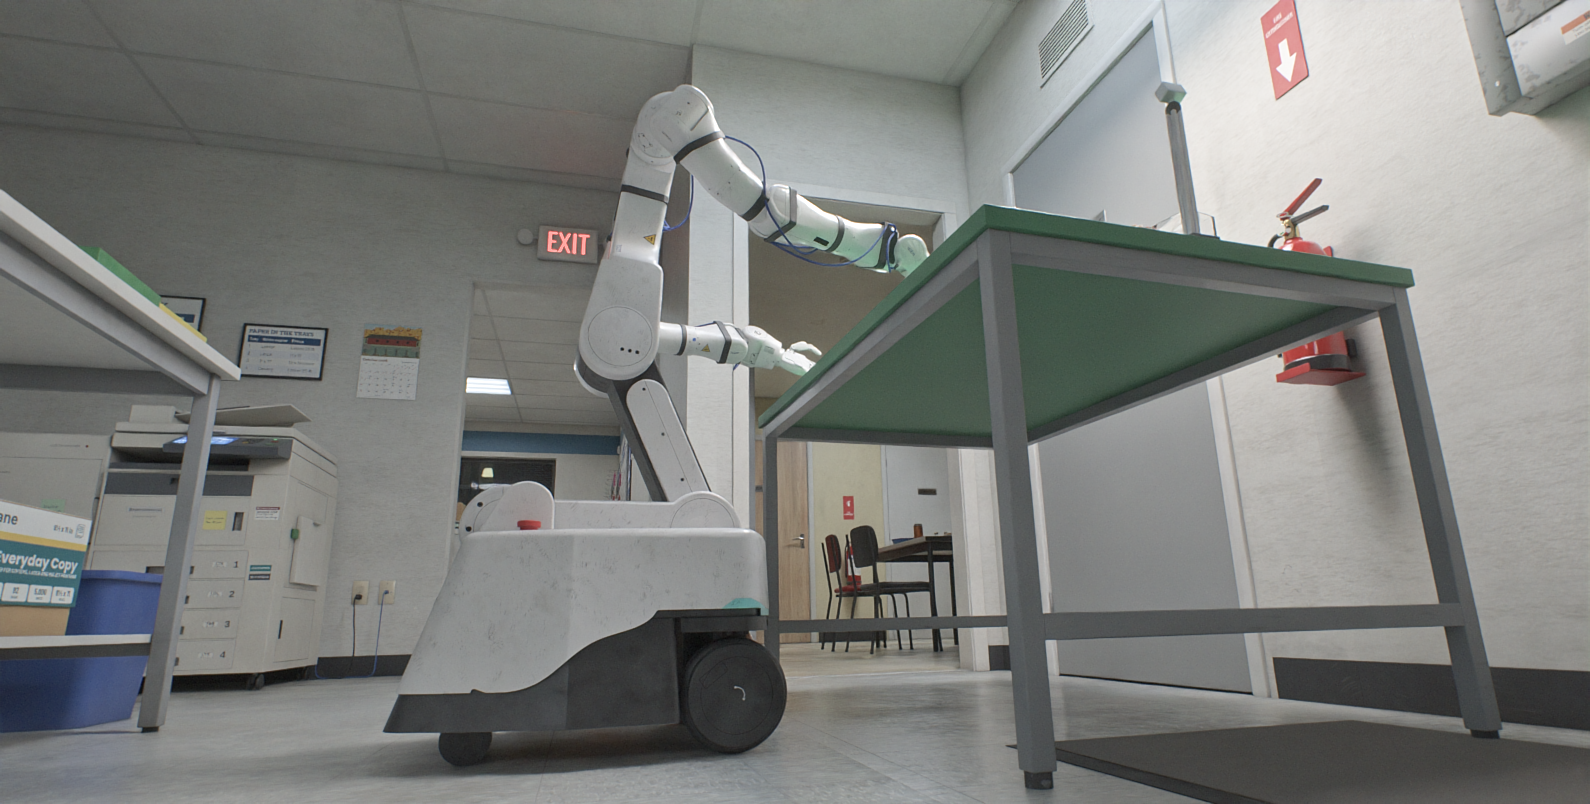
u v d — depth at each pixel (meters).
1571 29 1.374
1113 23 2.793
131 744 1.667
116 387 2.022
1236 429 2.181
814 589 8.148
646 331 1.637
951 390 2.082
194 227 4.208
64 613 1.815
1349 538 1.844
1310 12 2.009
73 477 3.167
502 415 9.963
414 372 4.317
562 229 4.687
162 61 3.683
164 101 3.956
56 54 3.623
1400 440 1.738
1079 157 2.961
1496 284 1.565
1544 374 1.480
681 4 3.418
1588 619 1.399
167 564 1.952
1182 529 2.365
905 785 1.074
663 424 1.637
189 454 2.020
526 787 1.121
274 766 1.349
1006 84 3.523
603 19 3.492
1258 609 1.200
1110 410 2.190
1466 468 1.604
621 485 8.968
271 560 3.259
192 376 1.983
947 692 2.386
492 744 1.543
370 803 1.041
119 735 1.825
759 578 1.428
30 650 1.850
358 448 4.159
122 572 2.067
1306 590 1.947
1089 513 2.807
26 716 1.949
